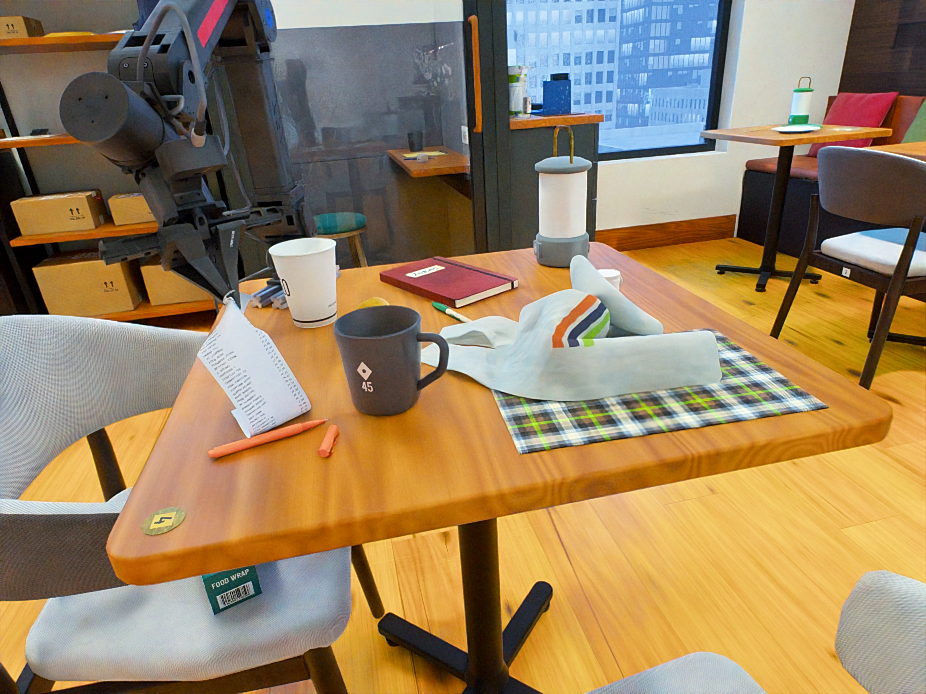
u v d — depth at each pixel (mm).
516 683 1061
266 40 761
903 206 1716
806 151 3775
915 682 429
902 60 3228
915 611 430
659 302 831
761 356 660
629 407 573
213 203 555
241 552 440
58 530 549
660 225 3722
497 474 490
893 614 443
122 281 2762
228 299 551
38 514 543
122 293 2782
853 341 2362
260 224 600
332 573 778
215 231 555
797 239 3375
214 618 722
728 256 3509
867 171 1757
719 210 3798
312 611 723
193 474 515
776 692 1065
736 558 1359
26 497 1728
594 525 1485
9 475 766
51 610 748
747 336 710
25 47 2369
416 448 532
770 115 3618
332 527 448
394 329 623
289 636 700
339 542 455
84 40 2316
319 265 779
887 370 2129
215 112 1955
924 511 1464
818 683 1076
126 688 697
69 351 886
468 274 953
